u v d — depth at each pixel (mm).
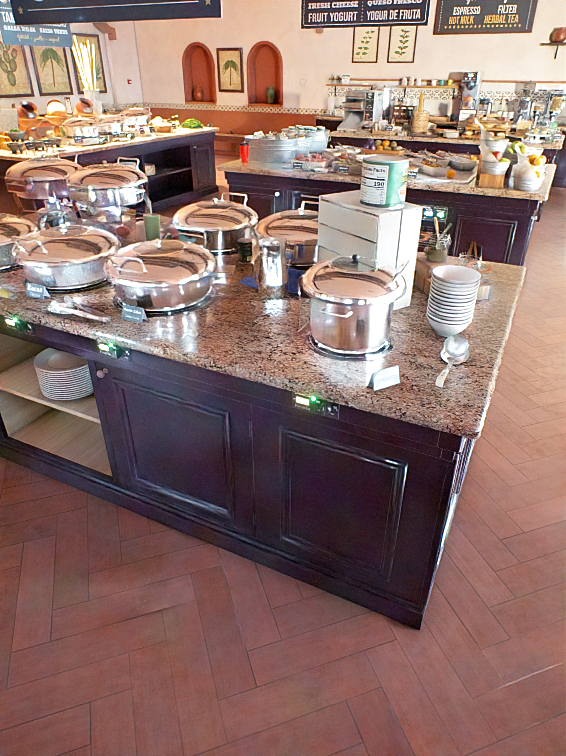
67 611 1877
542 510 2317
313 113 10454
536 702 1614
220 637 1793
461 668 1704
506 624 1840
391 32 9226
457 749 1501
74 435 2577
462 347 1613
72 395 2221
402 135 6959
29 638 1787
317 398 1535
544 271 5065
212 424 1835
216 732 1537
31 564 2053
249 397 1681
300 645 1770
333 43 9718
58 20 2067
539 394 3145
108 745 1506
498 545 2146
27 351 2557
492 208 4004
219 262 2395
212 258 1964
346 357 1603
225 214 2441
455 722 1563
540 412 2980
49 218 2628
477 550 2123
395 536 1675
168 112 11862
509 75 8761
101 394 2044
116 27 10876
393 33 9220
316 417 1595
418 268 2125
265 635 1801
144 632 1808
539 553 2111
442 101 9358
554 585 1980
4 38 5591
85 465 2383
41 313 1891
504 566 2055
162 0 1848
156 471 2115
